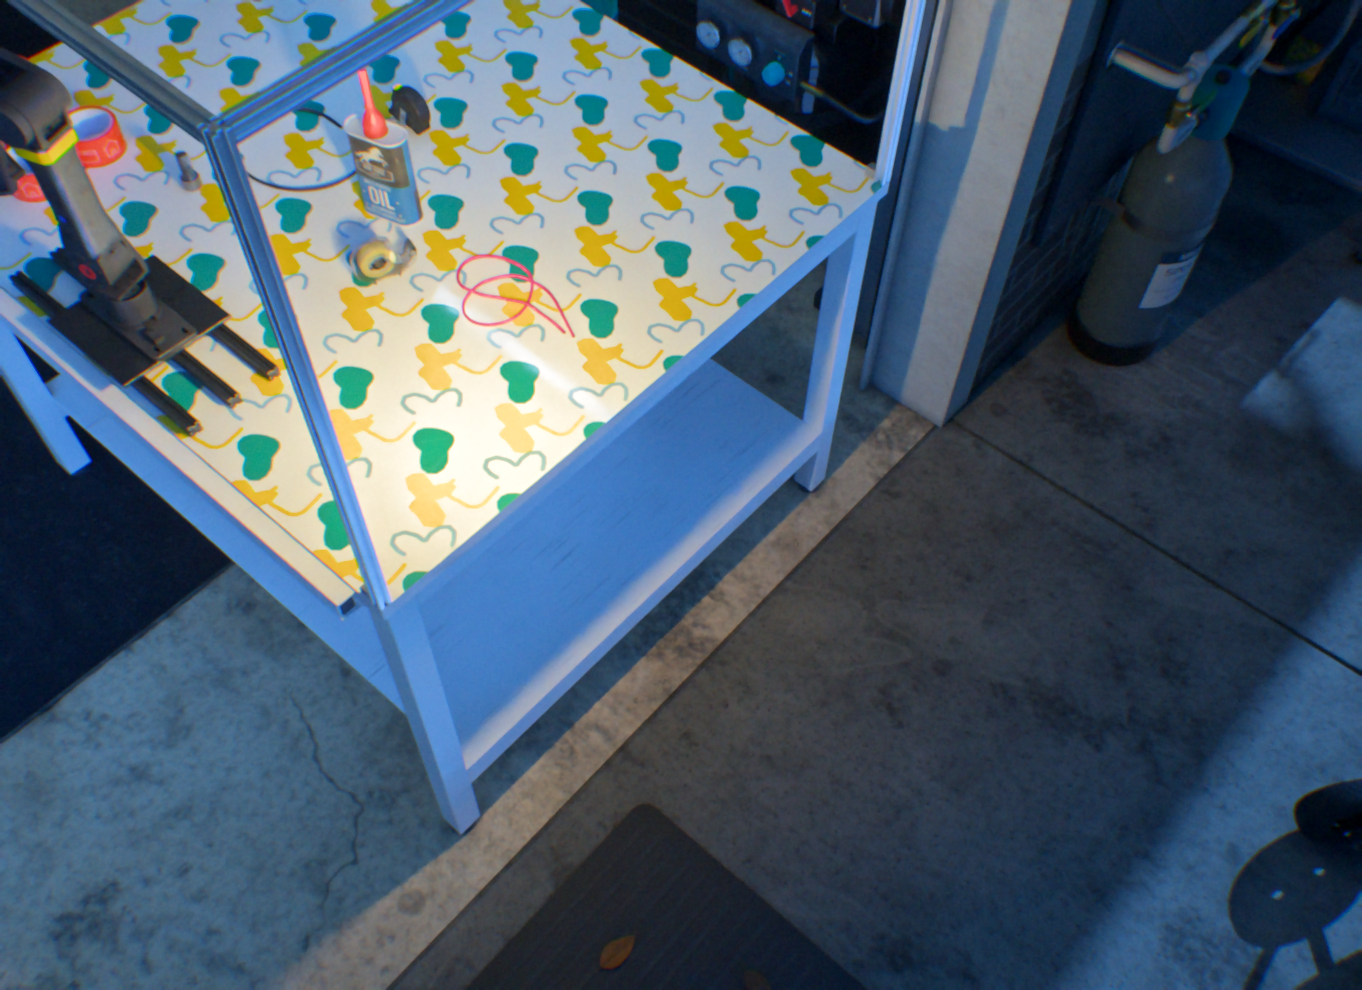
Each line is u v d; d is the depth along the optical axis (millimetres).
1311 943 2365
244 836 2449
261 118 1105
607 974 2311
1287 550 2834
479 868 2418
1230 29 2414
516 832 2457
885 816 2483
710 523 2572
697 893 2392
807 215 2145
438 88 2312
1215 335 3181
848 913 2380
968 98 2353
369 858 2427
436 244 2096
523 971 2312
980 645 2693
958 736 2578
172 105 1093
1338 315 3222
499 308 2020
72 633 2681
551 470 1853
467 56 2363
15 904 2376
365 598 1727
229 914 2368
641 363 1961
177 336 1930
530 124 2263
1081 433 3008
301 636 2686
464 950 2335
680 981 2305
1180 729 2594
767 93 2836
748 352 3137
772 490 2675
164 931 2351
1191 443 2995
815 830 2466
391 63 2348
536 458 1858
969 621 2724
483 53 2368
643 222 2131
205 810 2476
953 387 2887
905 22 1940
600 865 2419
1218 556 2824
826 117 2872
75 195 1748
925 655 2678
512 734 2343
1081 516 2878
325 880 2403
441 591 2477
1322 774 2546
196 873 2409
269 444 1866
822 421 2675
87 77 2312
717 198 2165
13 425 2979
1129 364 3119
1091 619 2732
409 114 2205
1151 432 3011
